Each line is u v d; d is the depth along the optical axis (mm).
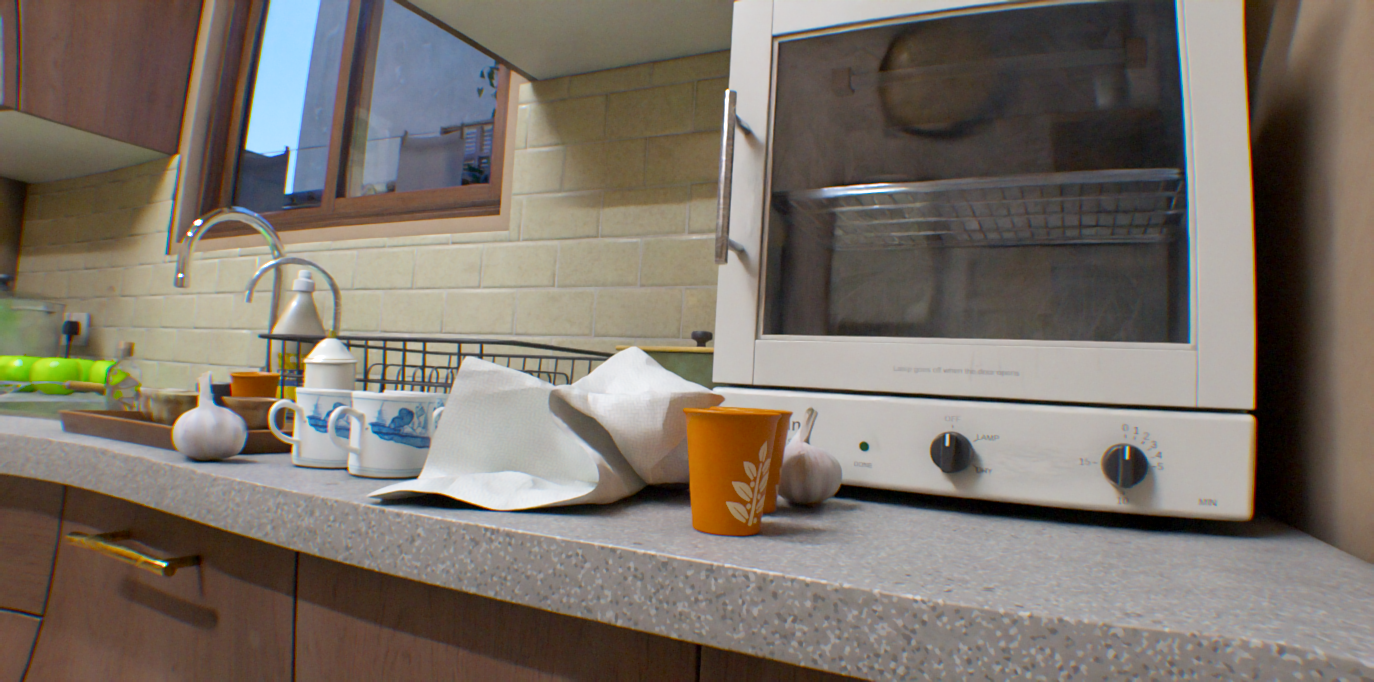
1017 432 566
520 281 1221
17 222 2078
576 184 1188
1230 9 521
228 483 539
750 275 673
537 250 1212
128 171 1839
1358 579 385
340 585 534
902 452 602
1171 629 280
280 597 563
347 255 1408
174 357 1649
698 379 826
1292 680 261
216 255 1604
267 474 571
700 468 439
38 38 1502
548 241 1205
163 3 1689
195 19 1759
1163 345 531
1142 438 529
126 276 1790
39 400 1209
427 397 614
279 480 545
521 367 1205
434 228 1331
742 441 431
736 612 359
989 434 575
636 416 520
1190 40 532
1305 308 569
